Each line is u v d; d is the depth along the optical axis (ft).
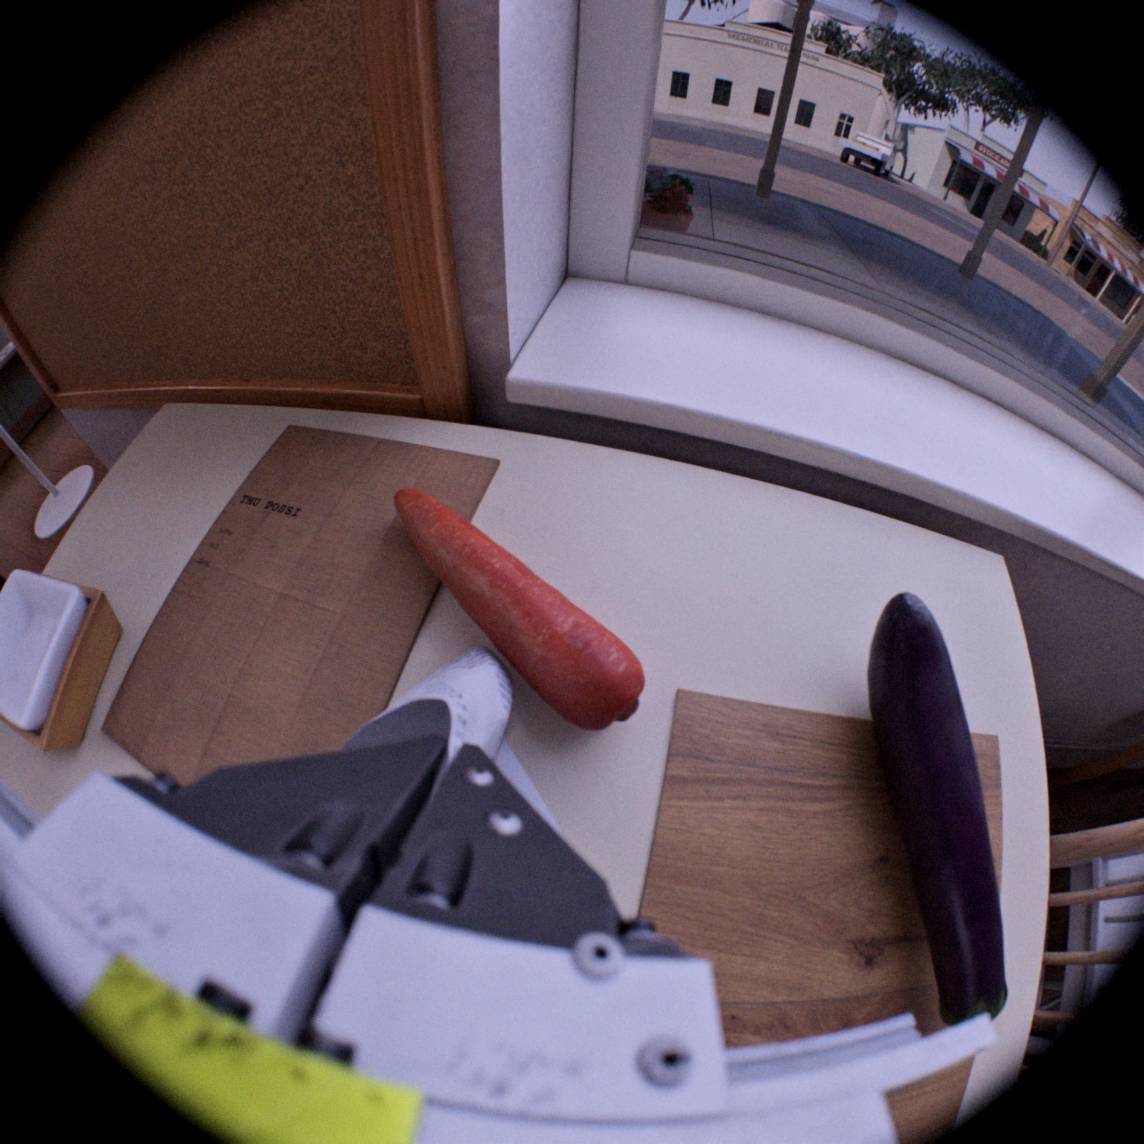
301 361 0.953
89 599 0.547
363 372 0.965
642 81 0.671
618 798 0.581
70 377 1.056
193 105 0.368
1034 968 0.371
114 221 0.549
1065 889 2.094
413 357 0.909
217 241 0.652
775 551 0.805
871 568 0.798
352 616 0.684
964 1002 0.304
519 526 0.804
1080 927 1.046
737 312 1.125
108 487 0.835
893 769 0.522
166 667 0.606
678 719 0.634
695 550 0.796
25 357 0.899
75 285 0.692
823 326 1.125
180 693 0.586
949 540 0.855
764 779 0.589
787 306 1.110
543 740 0.619
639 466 0.894
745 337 1.047
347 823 0.200
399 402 0.983
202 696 0.590
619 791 0.586
